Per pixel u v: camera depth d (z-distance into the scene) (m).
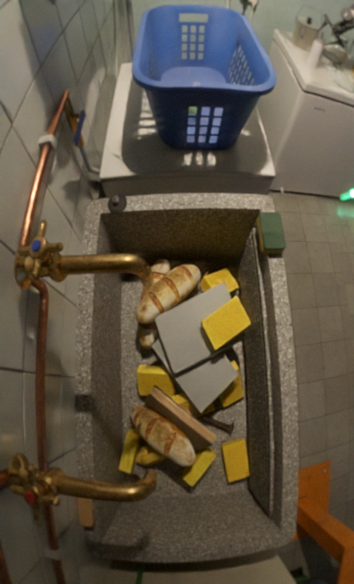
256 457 0.678
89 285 0.630
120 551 0.448
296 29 0.941
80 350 0.586
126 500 0.251
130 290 0.952
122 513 0.620
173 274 0.819
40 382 0.368
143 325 0.820
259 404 0.695
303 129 1.172
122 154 0.733
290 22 1.076
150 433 0.705
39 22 0.289
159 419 0.733
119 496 0.250
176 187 0.778
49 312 0.460
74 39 0.458
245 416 0.837
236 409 0.844
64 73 0.446
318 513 0.938
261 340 0.696
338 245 1.621
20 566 0.201
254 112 0.804
